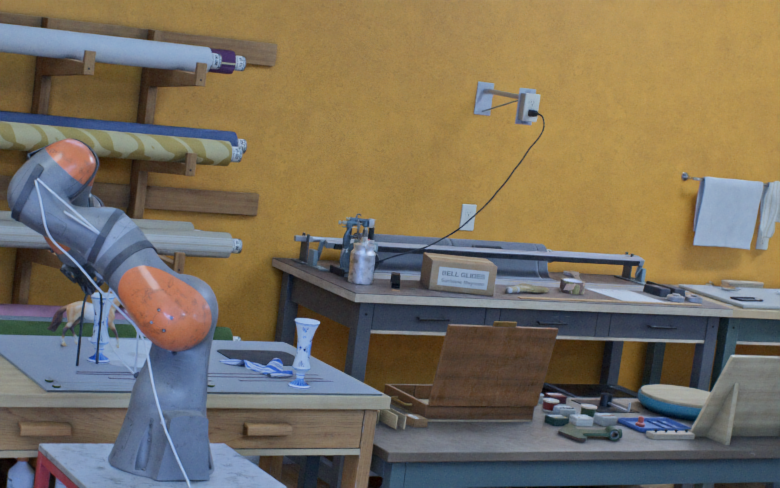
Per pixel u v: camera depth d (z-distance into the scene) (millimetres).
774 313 7783
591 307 7124
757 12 8201
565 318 7115
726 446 5525
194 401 3978
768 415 5686
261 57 7048
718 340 7765
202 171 7037
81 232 3955
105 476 3900
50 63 6487
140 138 6370
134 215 6840
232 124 7062
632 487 7801
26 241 6373
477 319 6917
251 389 4704
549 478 5226
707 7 8061
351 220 6798
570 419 5578
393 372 7621
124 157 6366
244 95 7064
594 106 7866
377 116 7363
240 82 7046
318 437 4809
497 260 7580
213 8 6936
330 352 7457
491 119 7626
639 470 5381
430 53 7428
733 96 8222
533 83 7694
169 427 3899
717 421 5581
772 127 8365
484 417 5433
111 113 6816
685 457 5405
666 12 7959
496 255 7455
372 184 7409
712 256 8333
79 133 6259
